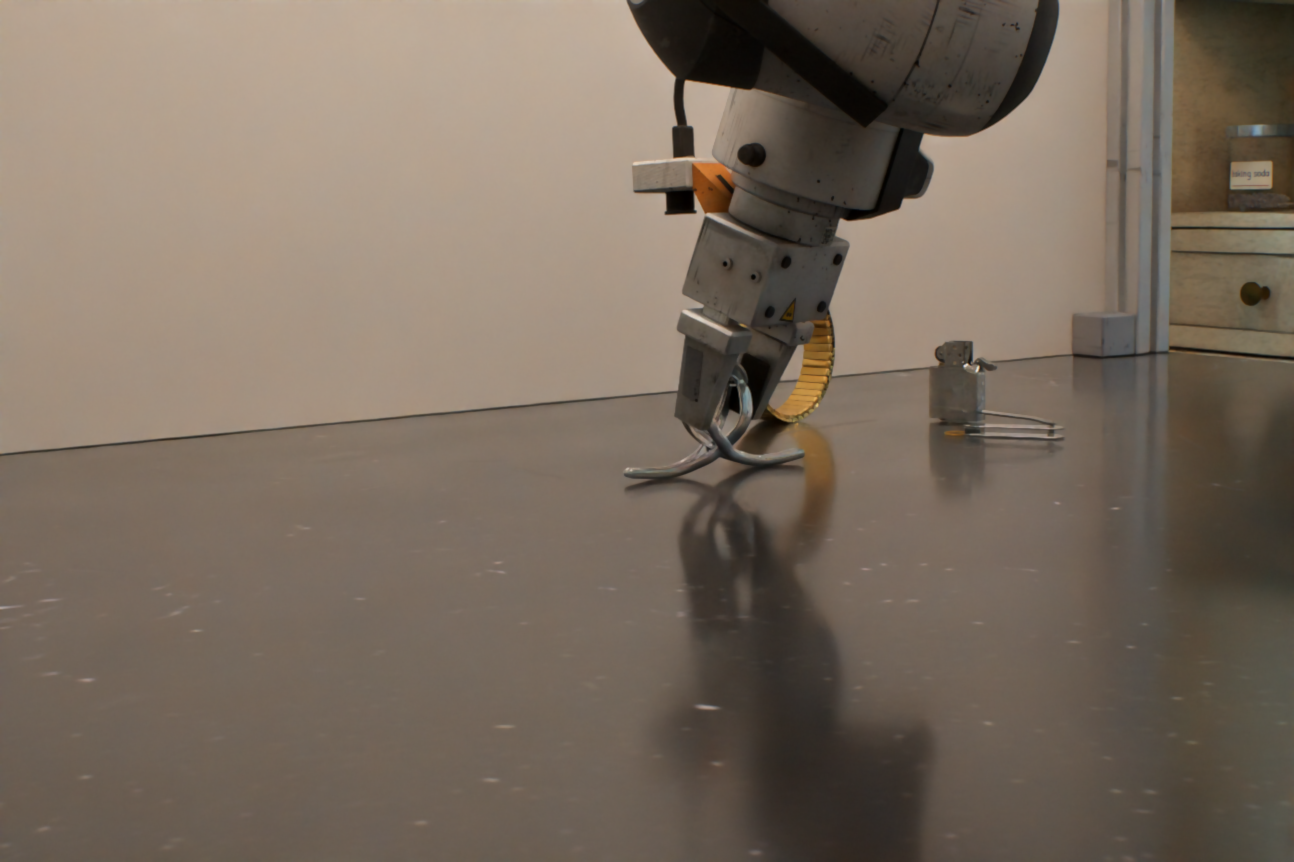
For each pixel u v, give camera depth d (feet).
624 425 3.433
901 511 2.436
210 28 3.345
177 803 1.308
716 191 2.710
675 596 1.952
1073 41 4.535
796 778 1.332
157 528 2.445
